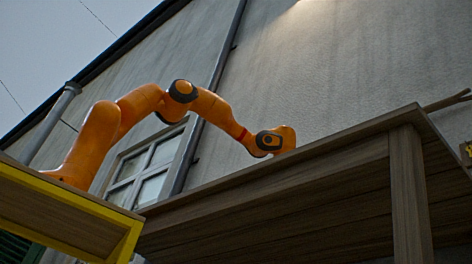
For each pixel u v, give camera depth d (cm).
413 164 84.3
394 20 215.1
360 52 218.5
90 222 123.0
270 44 302.8
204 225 145.2
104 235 127.6
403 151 88.0
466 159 136.7
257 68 293.1
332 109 205.1
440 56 176.3
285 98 242.1
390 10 223.3
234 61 330.2
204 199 130.4
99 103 138.7
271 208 128.6
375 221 122.0
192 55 415.4
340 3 267.3
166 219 139.1
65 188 111.5
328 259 144.2
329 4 277.2
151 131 362.5
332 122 198.9
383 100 183.8
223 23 409.9
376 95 189.0
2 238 316.9
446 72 168.4
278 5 338.9
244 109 268.7
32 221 131.3
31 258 326.4
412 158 85.3
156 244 164.4
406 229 76.4
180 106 161.5
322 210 123.6
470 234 116.9
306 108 221.1
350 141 100.2
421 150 90.8
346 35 238.4
